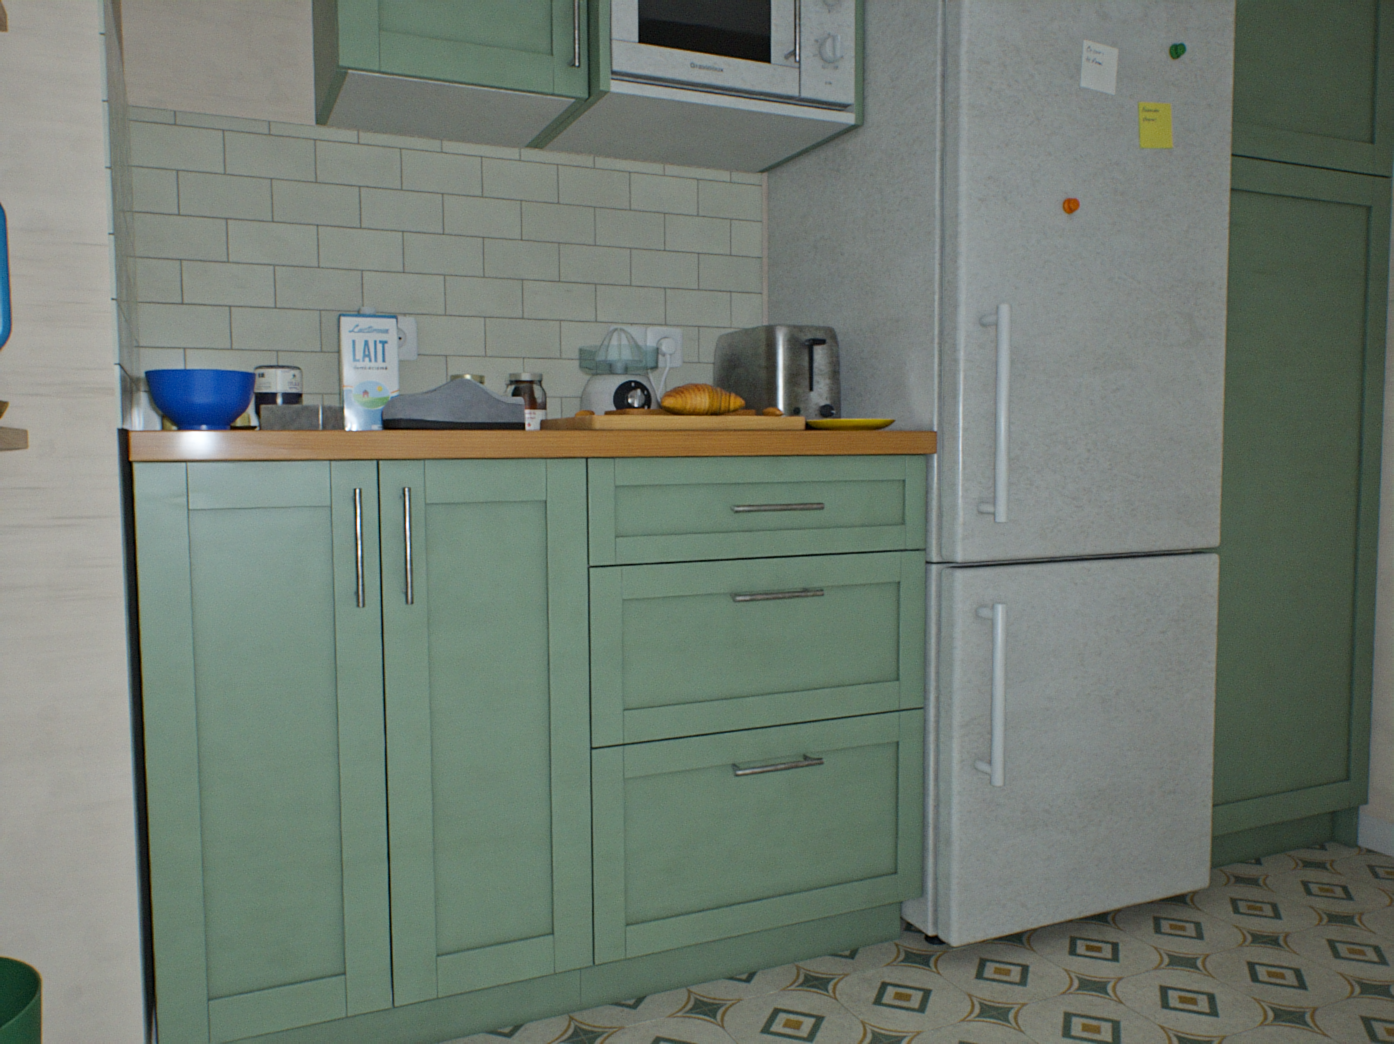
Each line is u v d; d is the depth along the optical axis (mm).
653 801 1689
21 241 1246
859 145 2002
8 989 1191
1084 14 1821
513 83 1772
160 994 1412
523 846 1608
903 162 1882
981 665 1821
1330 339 2246
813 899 1811
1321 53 2181
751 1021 1689
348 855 1498
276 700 1454
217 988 1447
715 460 1686
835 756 1820
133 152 1851
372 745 1501
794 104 1961
